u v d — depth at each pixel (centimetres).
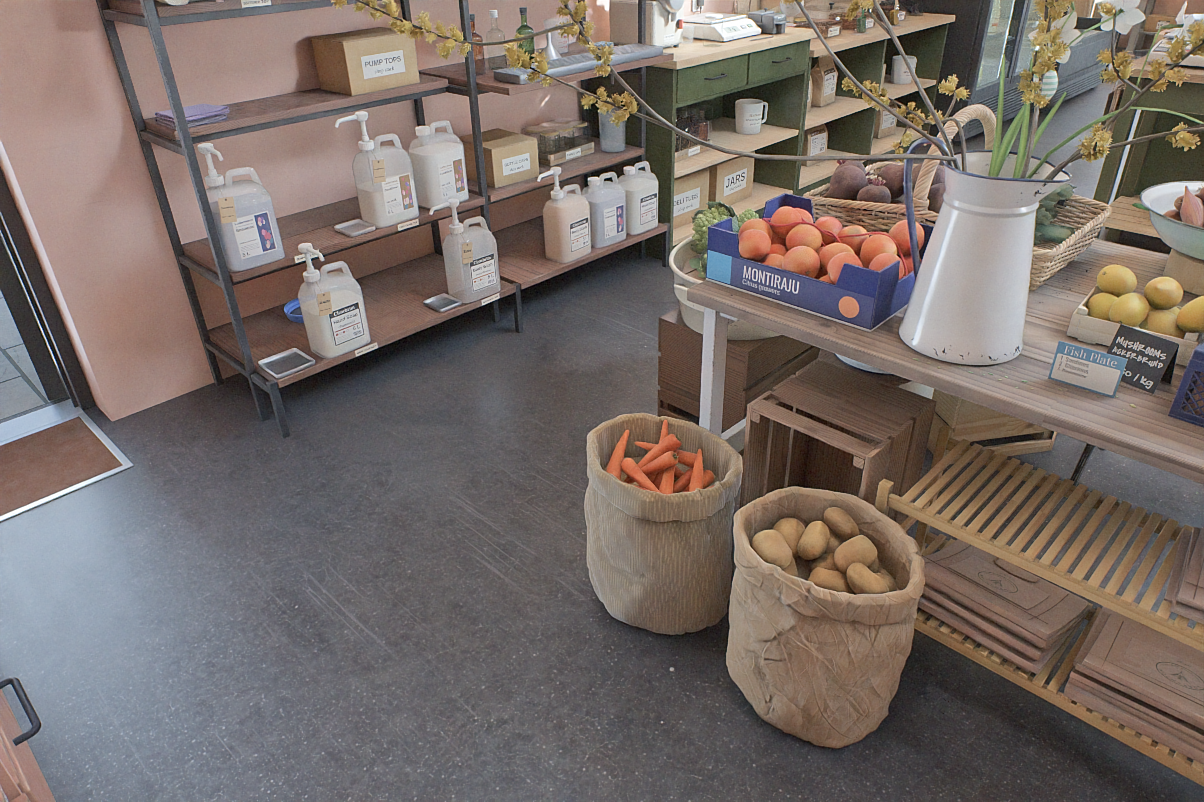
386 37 279.1
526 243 358.1
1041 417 135.8
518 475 249.6
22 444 270.5
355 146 310.8
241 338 263.1
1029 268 144.1
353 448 264.3
